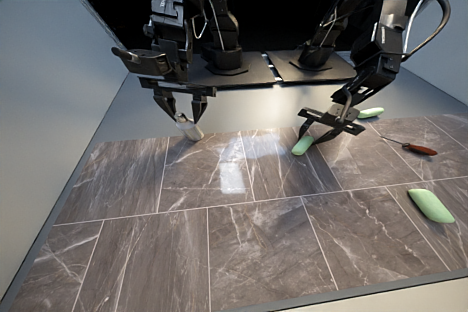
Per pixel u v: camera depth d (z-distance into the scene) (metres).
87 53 0.409
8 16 0.263
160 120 0.421
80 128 0.355
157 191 0.299
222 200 0.290
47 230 0.257
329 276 0.224
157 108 0.452
